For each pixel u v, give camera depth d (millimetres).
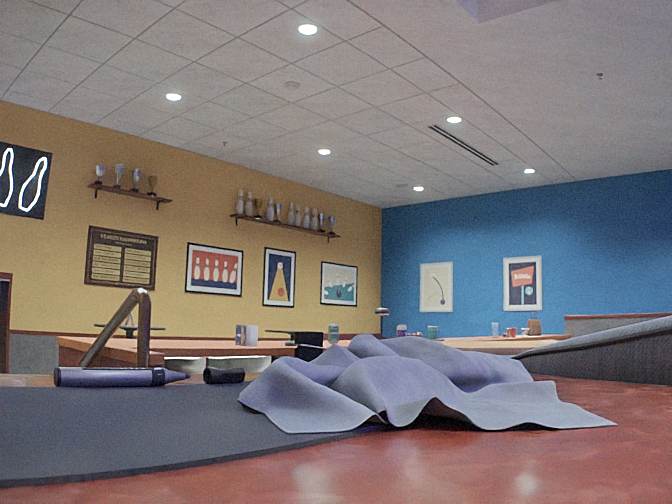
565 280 7556
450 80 4621
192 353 2096
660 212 6682
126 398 355
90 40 3861
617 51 3766
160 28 3768
